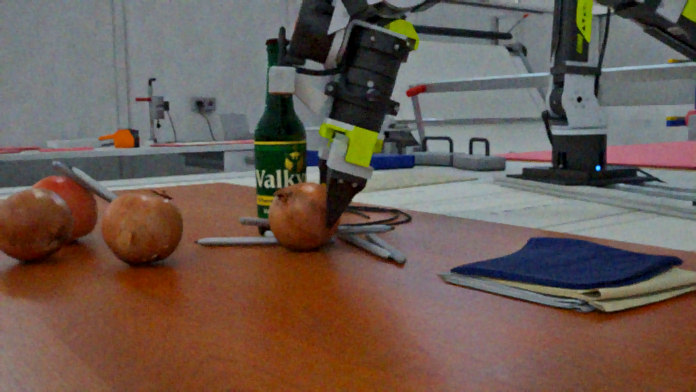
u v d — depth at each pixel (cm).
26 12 391.1
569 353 39.4
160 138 444.7
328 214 67.4
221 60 465.9
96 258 69.0
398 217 93.3
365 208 102.6
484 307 49.2
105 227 63.1
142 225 62.1
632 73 149.7
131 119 432.4
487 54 560.3
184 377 36.8
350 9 65.7
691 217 87.2
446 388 34.7
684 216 88.3
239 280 58.7
